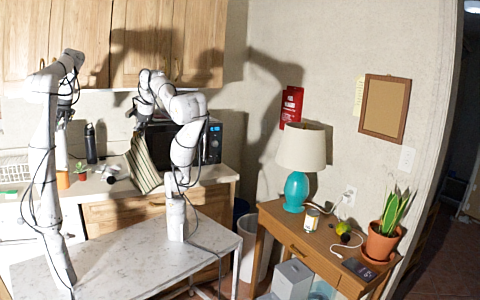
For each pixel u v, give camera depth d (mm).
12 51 984
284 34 1670
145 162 1221
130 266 935
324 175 1480
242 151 2291
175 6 1375
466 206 2837
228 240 1178
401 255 1039
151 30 1353
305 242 1154
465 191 2767
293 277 1516
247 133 2194
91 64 1244
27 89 584
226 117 2127
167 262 991
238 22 1943
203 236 1193
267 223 1449
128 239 1102
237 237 1206
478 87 2659
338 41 1295
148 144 1417
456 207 3043
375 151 1172
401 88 1007
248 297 1703
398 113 1036
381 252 972
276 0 1696
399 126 1026
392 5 982
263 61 1908
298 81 1605
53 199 679
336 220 1351
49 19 1045
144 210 1363
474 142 2791
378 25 1069
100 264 911
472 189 2763
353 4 1169
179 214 1098
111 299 752
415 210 981
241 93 2136
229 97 2091
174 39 1433
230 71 2031
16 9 929
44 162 640
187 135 871
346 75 1281
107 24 1220
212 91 2003
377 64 1112
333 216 1392
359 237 1192
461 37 802
